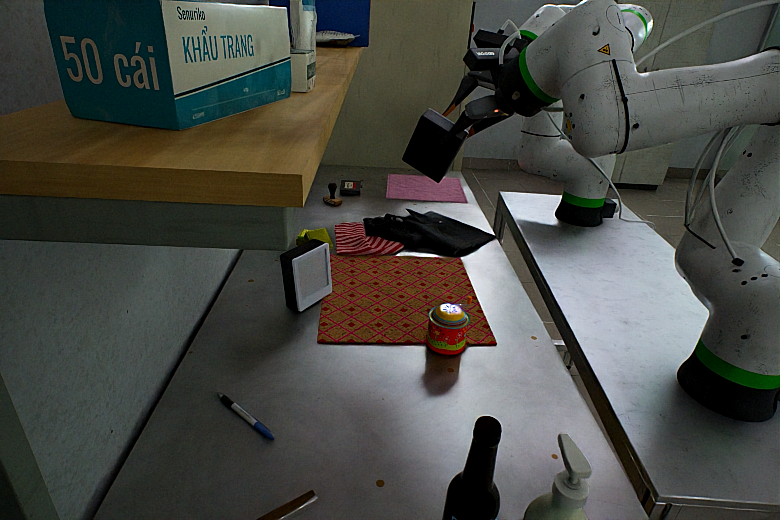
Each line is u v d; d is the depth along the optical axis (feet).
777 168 2.719
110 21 1.040
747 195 2.810
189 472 2.093
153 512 1.920
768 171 2.741
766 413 2.664
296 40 1.973
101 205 0.899
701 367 2.792
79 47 1.087
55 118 1.169
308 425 2.368
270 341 2.949
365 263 3.913
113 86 1.107
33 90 1.548
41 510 1.375
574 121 2.218
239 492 2.021
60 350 1.740
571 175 5.065
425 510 1.995
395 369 2.781
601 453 2.315
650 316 3.610
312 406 2.484
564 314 3.567
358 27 4.406
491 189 14.777
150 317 2.464
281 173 0.879
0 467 1.219
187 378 2.617
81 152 0.926
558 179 5.226
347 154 7.549
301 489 2.050
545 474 2.188
